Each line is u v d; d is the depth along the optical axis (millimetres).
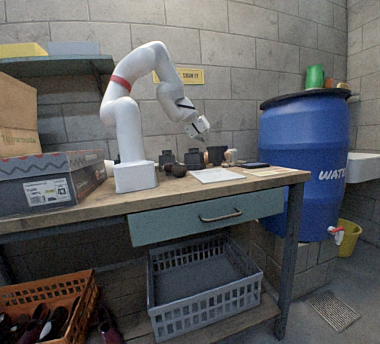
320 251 873
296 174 501
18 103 524
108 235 980
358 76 1194
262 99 1091
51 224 332
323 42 1142
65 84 764
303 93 680
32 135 613
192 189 422
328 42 1155
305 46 1104
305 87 1174
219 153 767
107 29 764
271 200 494
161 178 596
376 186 1197
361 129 1244
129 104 439
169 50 867
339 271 1048
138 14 787
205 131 721
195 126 710
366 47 1097
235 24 936
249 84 1042
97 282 900
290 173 516
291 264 604
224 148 778
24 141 565
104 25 756
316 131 688
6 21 631
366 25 1059
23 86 538
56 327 615
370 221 1262
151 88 883
